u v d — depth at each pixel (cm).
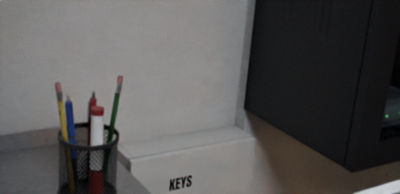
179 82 111.0
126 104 106.4
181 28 107.6
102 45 100.4
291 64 107.4
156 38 105.5
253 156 127.0
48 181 88.9
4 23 90.6
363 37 92.6
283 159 132.2
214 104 117.0
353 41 94.4
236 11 112.8
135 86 106.2
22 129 97.5
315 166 138.6
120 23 100.8
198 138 113.1
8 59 92.6
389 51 93.1
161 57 107.2
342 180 145.5
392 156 102.1
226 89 117.4
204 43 111.2
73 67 98.8
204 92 114.8
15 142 96.9
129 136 108.9
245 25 114.8
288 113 109.5
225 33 113.1
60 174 84.7
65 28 96.0
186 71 111.1
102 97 103.4
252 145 115.4
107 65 102.0
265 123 125.9
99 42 99.9
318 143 103.6
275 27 110.0
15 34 92.0
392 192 23.0
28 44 93.6
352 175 146.9
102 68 101.7
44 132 99.0
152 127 110.9
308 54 103.4
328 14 98.3
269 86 113.3
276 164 131.5
